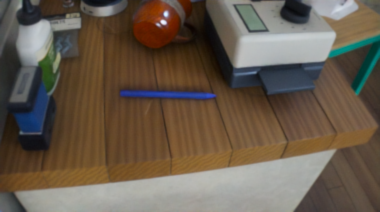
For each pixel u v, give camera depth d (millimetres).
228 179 428
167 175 366
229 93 420
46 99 344
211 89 426
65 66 438
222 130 375
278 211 558
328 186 1324
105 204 414
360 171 1385
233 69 395
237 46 372
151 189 406
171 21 439
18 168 317
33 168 319
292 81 394
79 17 514
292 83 392
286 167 439
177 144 357
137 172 350
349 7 988
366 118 403
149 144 354
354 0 1050
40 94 323
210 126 378
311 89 393
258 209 529
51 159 329
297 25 389
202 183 421
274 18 397
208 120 385
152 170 352
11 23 406
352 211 1239
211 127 377
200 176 407
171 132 368
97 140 353
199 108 398
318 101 420
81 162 330
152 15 431
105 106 390
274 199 513
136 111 388
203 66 458
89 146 346
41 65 357
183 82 430
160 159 341
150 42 463
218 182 428
